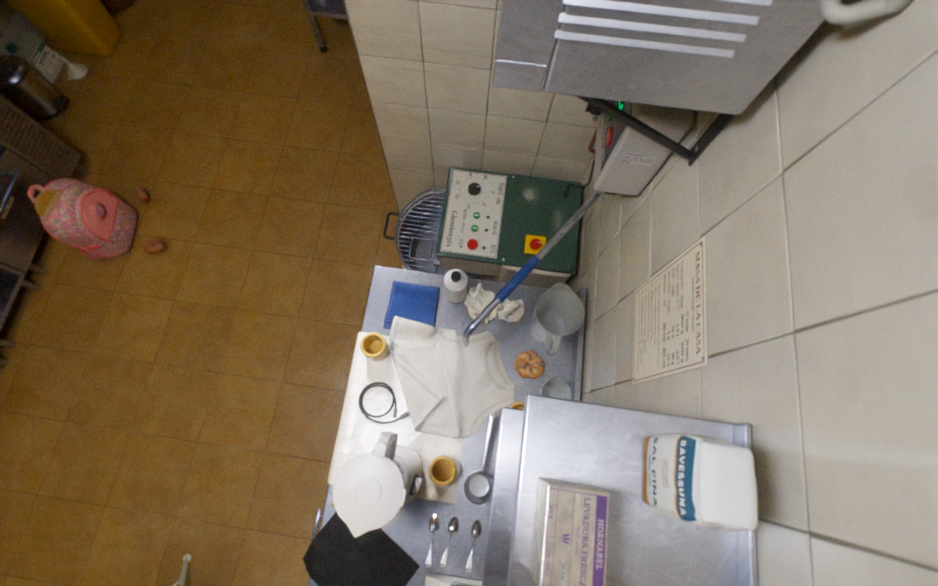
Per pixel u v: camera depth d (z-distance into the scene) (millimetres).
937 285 356
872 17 430
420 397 1407
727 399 617
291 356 2333
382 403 1407
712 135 752
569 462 565
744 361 590
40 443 2212
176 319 2390
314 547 1295
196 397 2274
